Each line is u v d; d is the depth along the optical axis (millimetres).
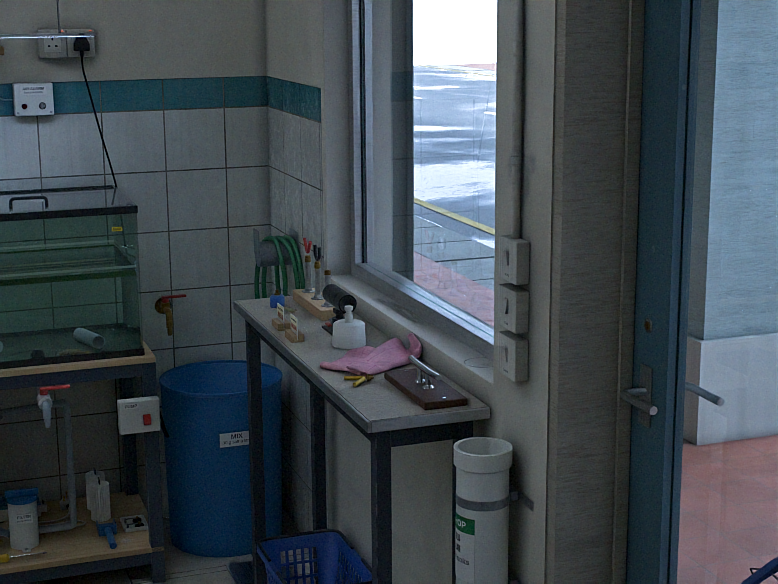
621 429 2682
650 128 2532
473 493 2765
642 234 2590
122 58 4321
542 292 2647
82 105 4308
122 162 4387
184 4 4353
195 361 4606
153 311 4522
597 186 2566
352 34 3851
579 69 2504
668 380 2549
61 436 4502
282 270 4250
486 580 2802
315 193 4058
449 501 3214
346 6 3870
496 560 2800
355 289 3836
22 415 4443
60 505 4433
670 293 2512
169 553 4388
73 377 3956
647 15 2509
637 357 2646
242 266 4595
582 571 2731
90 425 4527
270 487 4393
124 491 4614
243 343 4651
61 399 4112
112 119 4349
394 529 3615
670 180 2480
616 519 2722
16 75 4222
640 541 2694
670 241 2497
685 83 2433
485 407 2922
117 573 4241
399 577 3608
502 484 2772
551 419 2664
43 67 4245
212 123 4461
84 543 4172
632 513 2715
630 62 2525
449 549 3239
